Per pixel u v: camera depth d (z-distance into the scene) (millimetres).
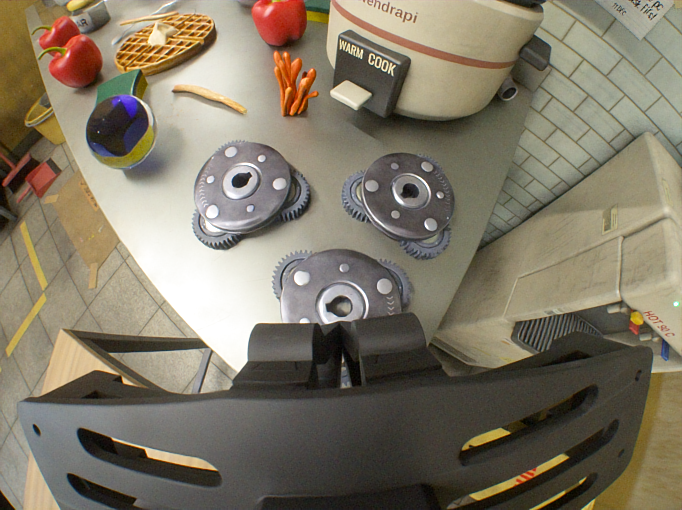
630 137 354
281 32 296
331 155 257
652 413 402
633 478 308
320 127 271
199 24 310
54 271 691
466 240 244
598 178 401
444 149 292
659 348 290
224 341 163
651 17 206
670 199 220
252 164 209
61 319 623
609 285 254
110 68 258
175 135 231
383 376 55
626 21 236
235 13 364
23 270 617
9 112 637
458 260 233
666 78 246
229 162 205
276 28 288
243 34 333
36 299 600
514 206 667
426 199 226
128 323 736
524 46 208
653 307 202
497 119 345
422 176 238
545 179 548
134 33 305
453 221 251
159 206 195
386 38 202
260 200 196
